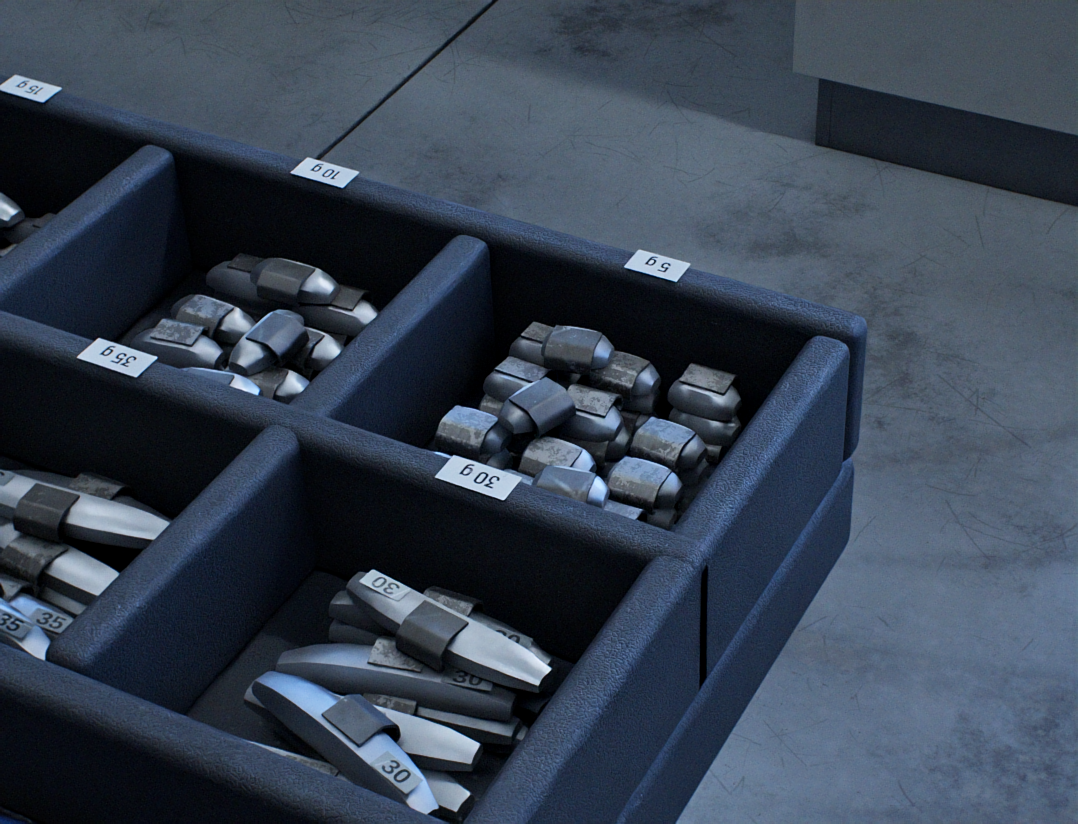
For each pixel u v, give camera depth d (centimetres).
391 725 46.5
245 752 43.7
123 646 47.2
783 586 54.4
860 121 222.9
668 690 48.2
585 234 215.6
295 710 47.0
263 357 57.5
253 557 51.2
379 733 46.4
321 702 47.1
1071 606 171.7
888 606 172.3
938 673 166.3
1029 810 155.6
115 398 54.3
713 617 49.7
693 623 48.5
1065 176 214.9
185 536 49.0
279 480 51.3
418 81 240.7
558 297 58.3
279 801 42.8
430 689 48.5
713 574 48.8
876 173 222.6
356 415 53.9
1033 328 200.7
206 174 62.4
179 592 48.7
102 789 45.8
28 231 64.8
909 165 223.1
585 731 44.1
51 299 59.0
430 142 230.4
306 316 60.4
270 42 248.7
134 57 246.7
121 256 61.3
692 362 57.3
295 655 49.5
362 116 235.3
